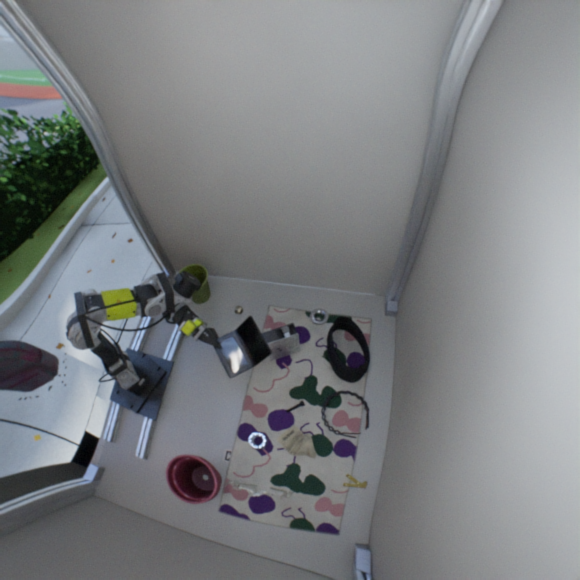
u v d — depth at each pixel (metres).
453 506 0.246
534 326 0.191
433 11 0.304
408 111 0.441
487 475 0.206
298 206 0.713
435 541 0.266
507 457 0.187
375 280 0.899
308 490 0.619
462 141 0.372
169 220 0.837
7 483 0.941
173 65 0.418
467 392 0.311
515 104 0.225
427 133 0.467
